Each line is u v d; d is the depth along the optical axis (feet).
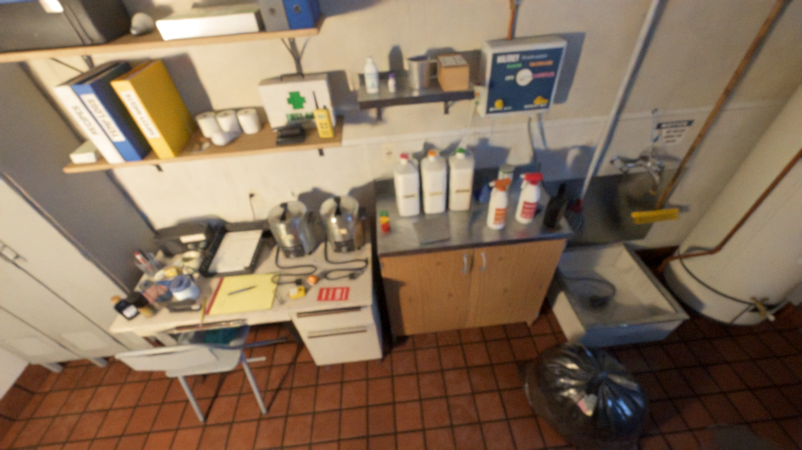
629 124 5.546
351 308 4.981
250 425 5.948
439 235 5.004
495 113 4.776
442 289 5.778
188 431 5.931
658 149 5.950
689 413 5.708
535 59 4.316
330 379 6.482
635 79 5.026
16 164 3.972
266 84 4.262
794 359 6.280
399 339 7.031
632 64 4.659
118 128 3.939
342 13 4.098
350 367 6.638
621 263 7.670
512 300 6.226
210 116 4.535
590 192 6.489
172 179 5.439
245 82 4.534
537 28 4.420
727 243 6.023
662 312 6.602
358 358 6.222
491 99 4.627
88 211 4.842
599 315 7.024
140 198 5.627
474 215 5.390
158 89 4.100
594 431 4.839
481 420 5.805
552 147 5.711
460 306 6.198
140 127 3.955
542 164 5.934
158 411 6.218
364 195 6.030
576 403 4.862
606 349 6.624
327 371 6.604
